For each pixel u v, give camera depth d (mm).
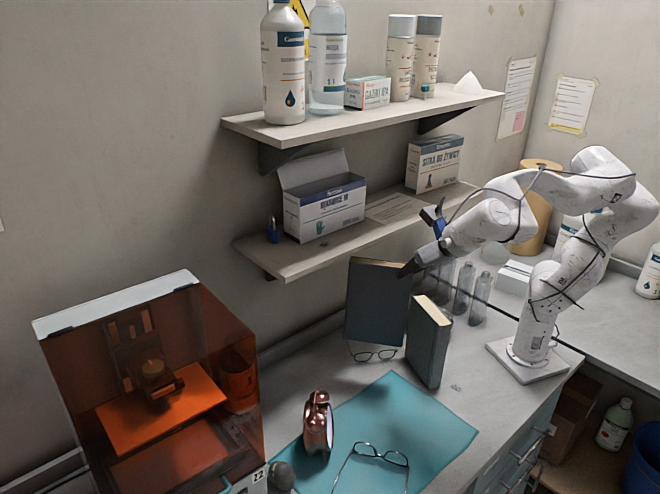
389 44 1134
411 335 1348
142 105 886
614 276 1843
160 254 1033
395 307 1183
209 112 985
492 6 1503
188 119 959
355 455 1106
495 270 1866
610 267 1886
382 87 1117
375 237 1182
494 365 1387
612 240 1135
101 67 813
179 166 985
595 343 1481
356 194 1212
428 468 1078
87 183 872
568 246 1186
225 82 983
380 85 1109
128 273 998
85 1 759
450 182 1522
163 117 923
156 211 988
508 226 887
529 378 1318
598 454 1916
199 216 1064
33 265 860
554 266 1249
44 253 865
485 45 1557
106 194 904
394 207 1348
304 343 1442
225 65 969
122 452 752
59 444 1036
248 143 1079
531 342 1331
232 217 1127
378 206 1352
